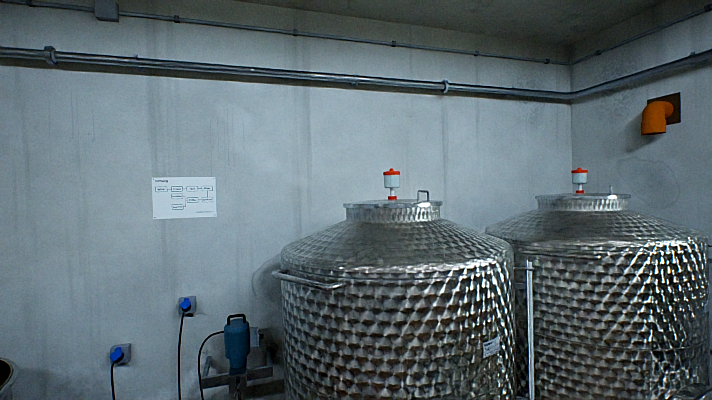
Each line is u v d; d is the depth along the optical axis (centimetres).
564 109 259.4
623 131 225.4
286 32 194.9
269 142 194.1
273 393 195.2
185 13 180.9
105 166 170.3
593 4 202.0
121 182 172.4
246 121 190.3
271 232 194.6
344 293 113.2
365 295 110.8
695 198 190.2
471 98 234.5
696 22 187.5
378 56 213.9
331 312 115.6
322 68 203.2
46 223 163.2
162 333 178.2
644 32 210.0
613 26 229.5
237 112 188.9
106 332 170.7
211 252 185.1
